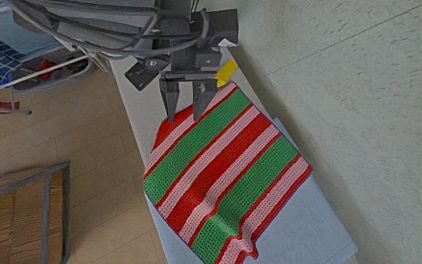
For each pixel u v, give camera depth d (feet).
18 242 2.792
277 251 1.263
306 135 1.638
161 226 1.311
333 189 1.573
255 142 1.528
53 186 3.591
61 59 4.881
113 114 4.340
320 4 1.130
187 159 1.480
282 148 1.503
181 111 1.581
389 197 1.165
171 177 1.417
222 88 1.684
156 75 1.736
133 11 0.791
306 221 1.329
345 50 1.093
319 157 1.589
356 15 0.982
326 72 1.252
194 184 1.383
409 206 1.077
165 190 1.384
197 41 0.883
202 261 1.233
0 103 4.393
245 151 1.501
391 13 0.855
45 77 4.338
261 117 1.606
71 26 1.057
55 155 3.989
